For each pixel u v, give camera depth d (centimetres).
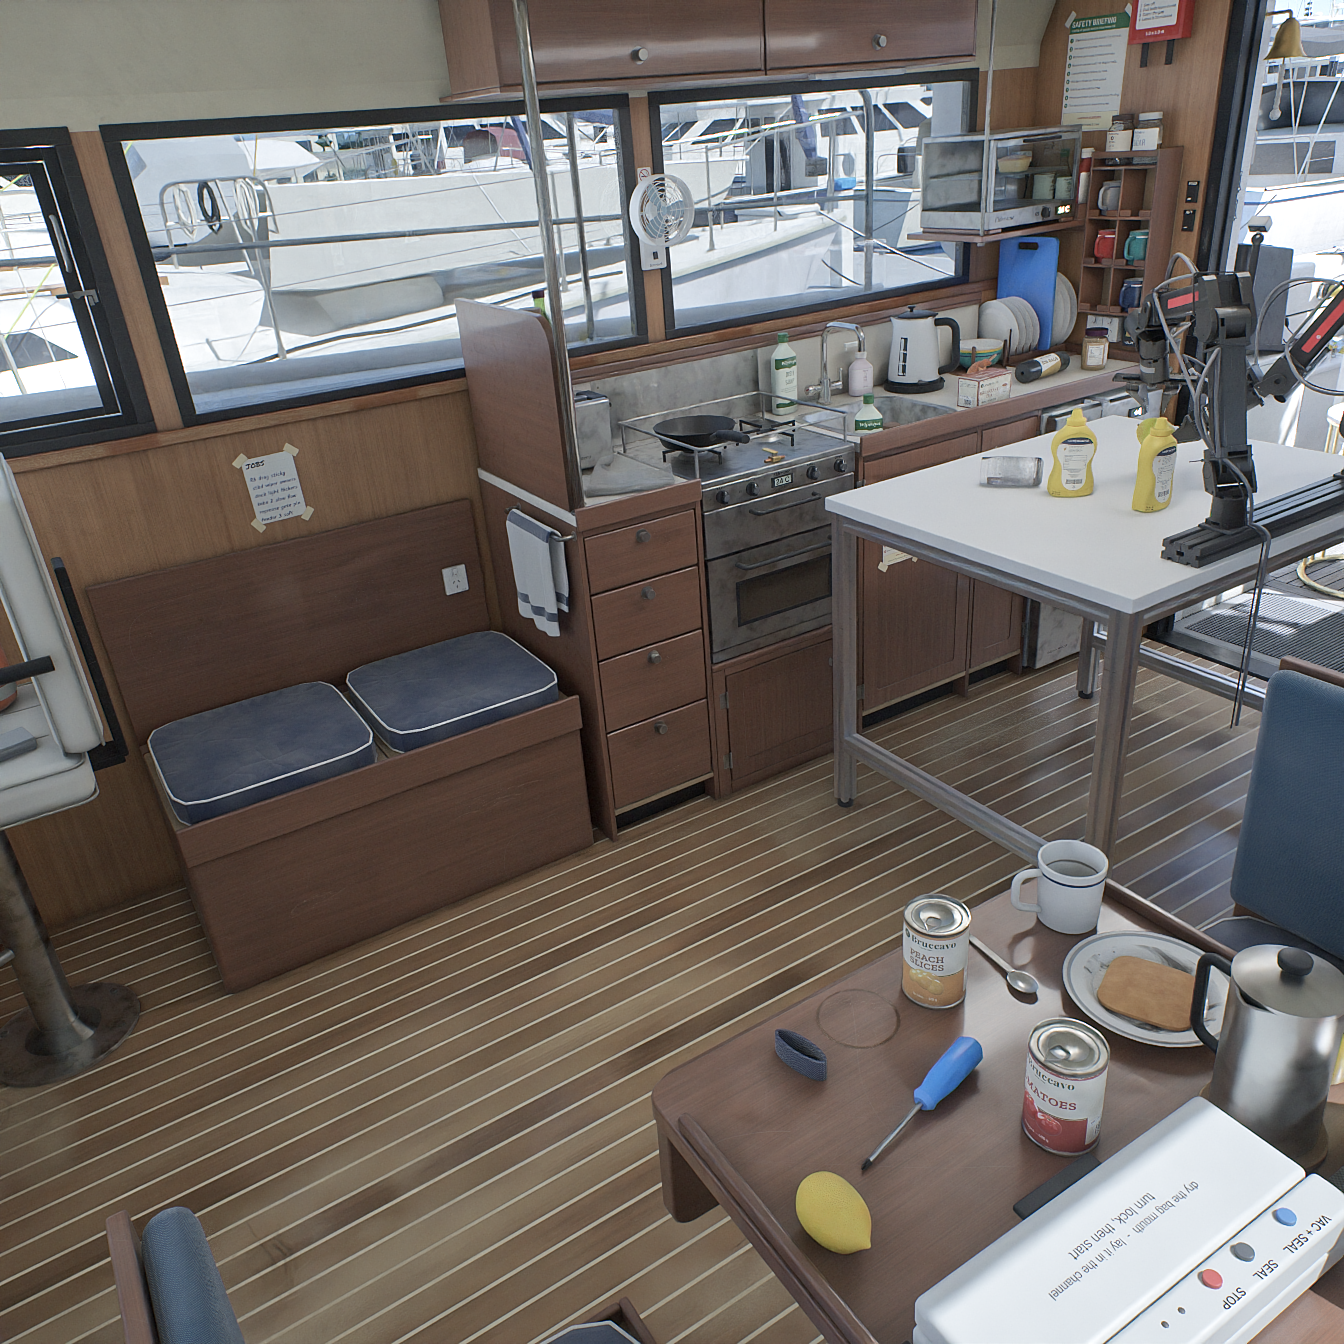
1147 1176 99.4
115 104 227.2
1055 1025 111.4
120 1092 226.2
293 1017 241.5
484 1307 178.6
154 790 270.5
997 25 332.7
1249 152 321.4
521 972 248.7
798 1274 100.2
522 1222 191.8
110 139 228.4
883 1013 129.1
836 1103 118.0
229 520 266.3
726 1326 172.8
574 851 287.8
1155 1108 114.6
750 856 281.2
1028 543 225.2
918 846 279.8
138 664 264.7
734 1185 107.8
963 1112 115.8
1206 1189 97.9
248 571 270.7
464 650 289.4
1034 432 322.5
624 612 267.6
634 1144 204.5
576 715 271.6
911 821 289.8
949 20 284.7
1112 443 283.9
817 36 266.5
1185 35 306.0
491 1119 212.2
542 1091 217.4
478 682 271.6
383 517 286.2
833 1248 100.6
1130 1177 99.4
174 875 289.8
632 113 284.7
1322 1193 96.6
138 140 231.6
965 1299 90.5
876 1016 128.8
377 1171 203.6
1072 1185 99.5
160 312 243.4
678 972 244.8
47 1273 190.9
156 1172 207.6
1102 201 333.9
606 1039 228.4
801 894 266.0
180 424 253.5
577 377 290.5
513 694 264.3
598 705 272.9
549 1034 230.9
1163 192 318.4
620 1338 127.8
